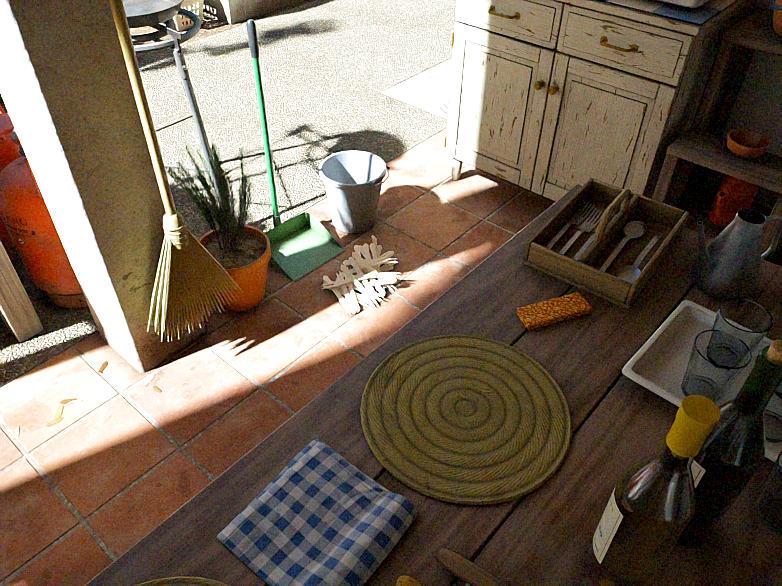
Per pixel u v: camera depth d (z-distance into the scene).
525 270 1.163
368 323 2.127
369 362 0.996
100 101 1.473
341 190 2.339
